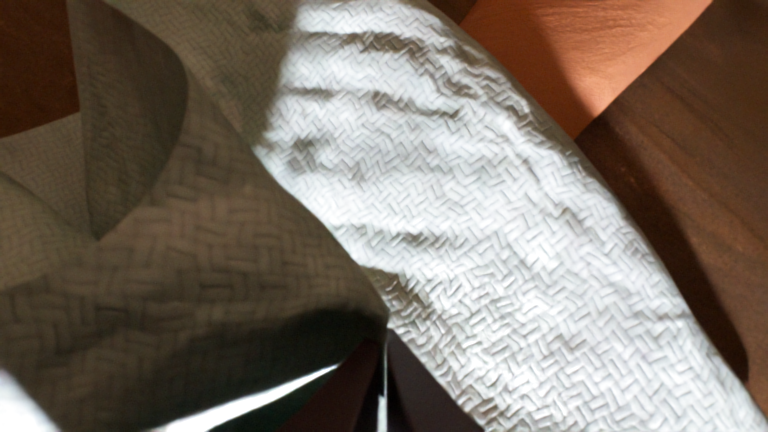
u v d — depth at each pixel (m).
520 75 0.217
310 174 0.187
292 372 0.112
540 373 0.145
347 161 0.182
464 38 0.182
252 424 0.139
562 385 0.143
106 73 0.143
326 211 0.182
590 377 0.143
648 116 0.256
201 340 0.095
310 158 0.188
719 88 0.265
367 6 0.189
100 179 0.157
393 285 0.165
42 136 0.229
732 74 0.269
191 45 0.207
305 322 0.103
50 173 0.223
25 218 0.145
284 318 0.100
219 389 0.102
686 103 0.260
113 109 0.146
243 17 0.204
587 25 0.228
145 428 0.098
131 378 0.093
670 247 0.229
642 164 0.245
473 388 0.148
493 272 0.155
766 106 0.263
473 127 0.167
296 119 0.193
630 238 0.155
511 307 0.151
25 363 0.088
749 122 0.258
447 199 0.165
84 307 0.088
